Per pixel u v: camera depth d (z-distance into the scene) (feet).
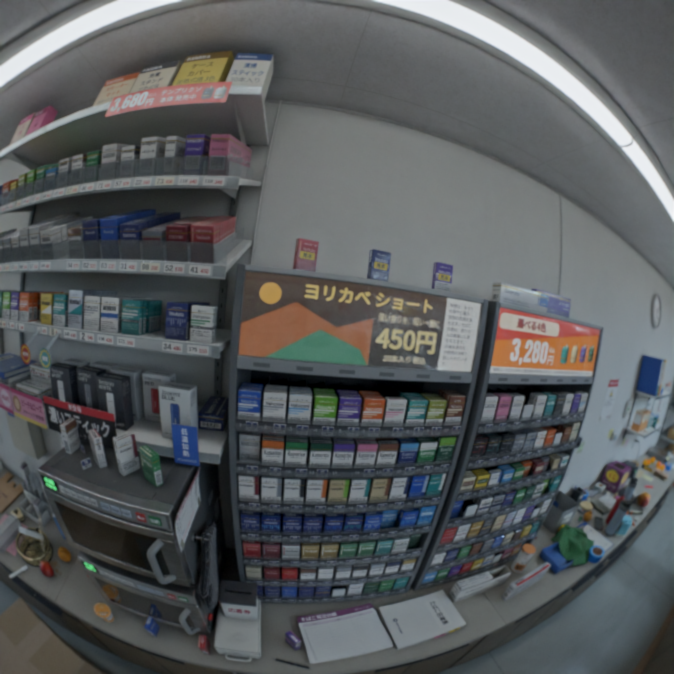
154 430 2.204
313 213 2.980
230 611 1.978
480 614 2.265
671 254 3.224
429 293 2.290
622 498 3.212
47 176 1.403
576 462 4.496
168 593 1.562
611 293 4.054
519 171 3.335
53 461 1.440
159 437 2.113
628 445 5.169
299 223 2.970
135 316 1.890
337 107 2.803
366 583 2.694
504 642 2.526
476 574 3.059
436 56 1.688
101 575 1.436
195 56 1.612
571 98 1.455
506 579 2.734
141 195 2.588
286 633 1.917
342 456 2.368
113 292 2.261
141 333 1.957
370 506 2.485
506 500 2.872
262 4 1.139
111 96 1.521
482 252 3.390
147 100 1.544
